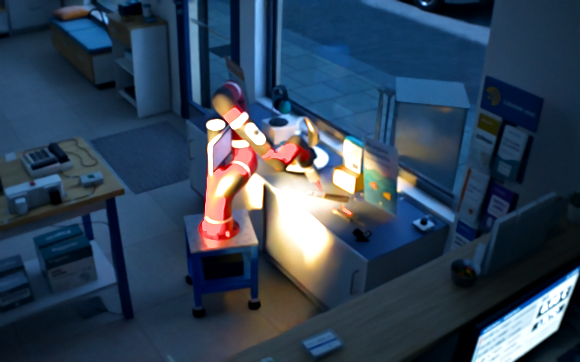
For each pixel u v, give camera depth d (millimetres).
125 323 3181
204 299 3370
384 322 1719
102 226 3949
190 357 2991
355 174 3213
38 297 3004
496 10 2403
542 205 1918
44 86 6064
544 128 2380
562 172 2365
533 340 1919
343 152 3596
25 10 7529
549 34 2230
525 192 2554
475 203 2499
